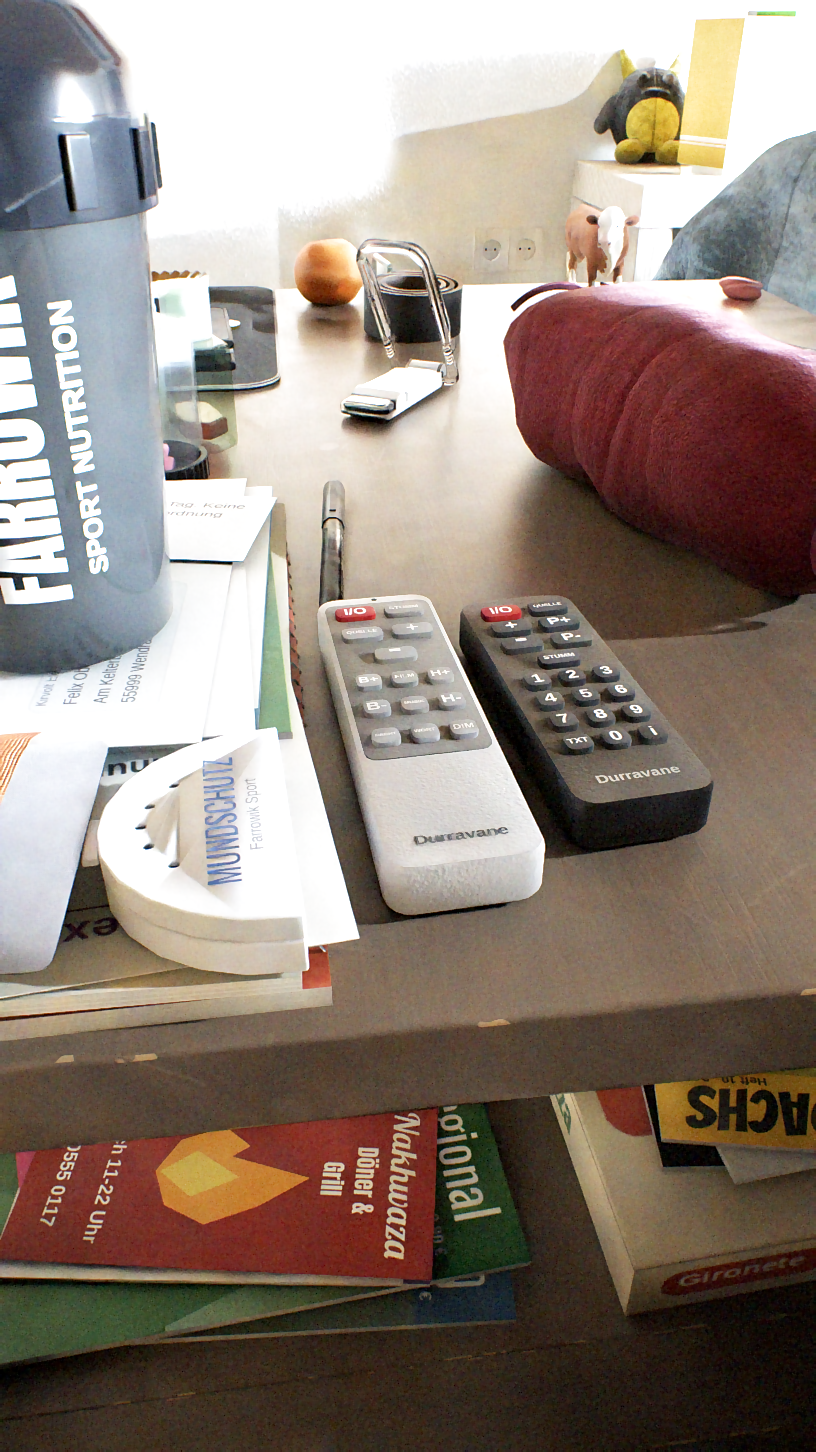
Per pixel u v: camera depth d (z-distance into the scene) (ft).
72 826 0.838
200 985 0.787
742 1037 0.869
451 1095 0.862
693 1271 1.571
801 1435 1.501
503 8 6.217
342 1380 1.531
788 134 5.869
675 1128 1.683
